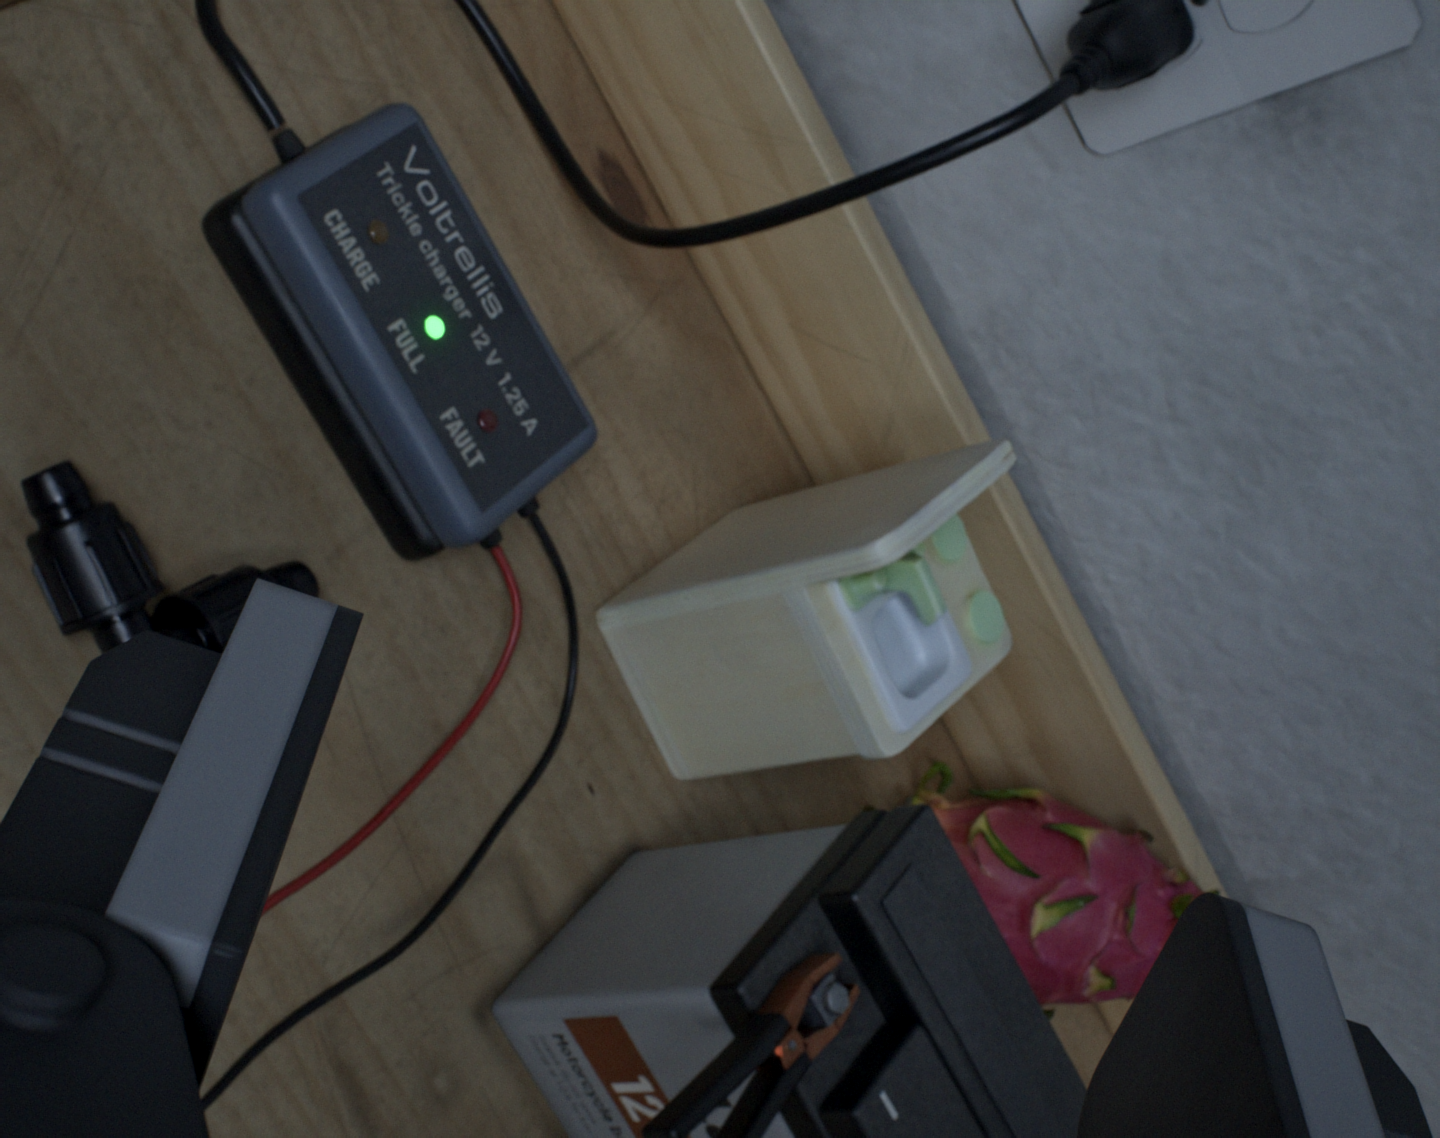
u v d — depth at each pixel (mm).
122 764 126
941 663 765
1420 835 835
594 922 741
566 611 780
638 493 814
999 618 785
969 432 829
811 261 824
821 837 713
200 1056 112
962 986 685
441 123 781
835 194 686
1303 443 777
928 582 735
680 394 838
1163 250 768
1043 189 781
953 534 776
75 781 123
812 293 831
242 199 682
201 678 135
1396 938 866
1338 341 750
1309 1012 139
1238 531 810
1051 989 840
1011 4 752
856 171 819
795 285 833
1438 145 698
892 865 675
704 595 751
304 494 714
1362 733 826
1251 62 711
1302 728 839
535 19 821
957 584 778
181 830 116
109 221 682
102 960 102
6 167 662
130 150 692
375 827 706
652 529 816
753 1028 637
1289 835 869
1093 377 810
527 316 732
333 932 692
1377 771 831
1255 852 882
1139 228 769
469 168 786
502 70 796
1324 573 800
